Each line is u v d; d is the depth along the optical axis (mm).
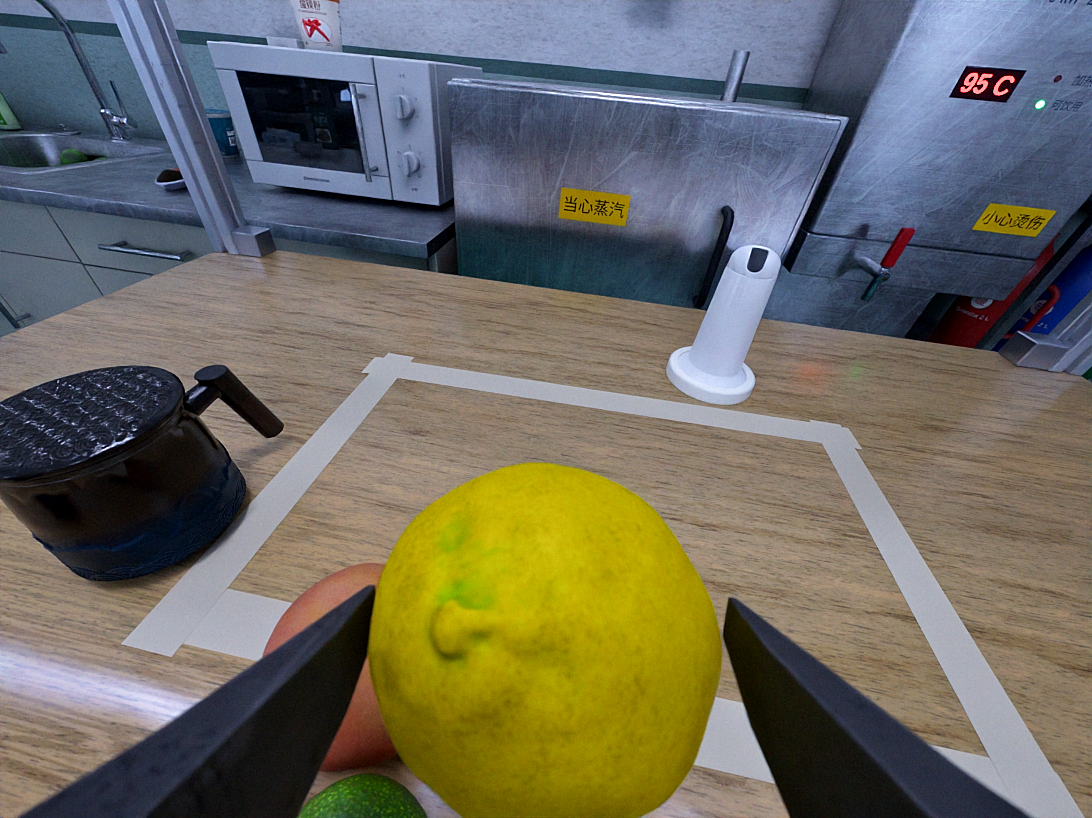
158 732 51
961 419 433
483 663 54
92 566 219
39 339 420
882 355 532
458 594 61
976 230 813
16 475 177
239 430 341
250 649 217
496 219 740
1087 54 646
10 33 1218
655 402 415
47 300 1060
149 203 811
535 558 64
